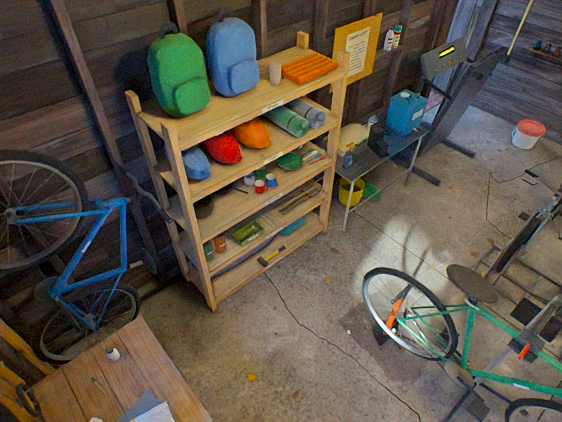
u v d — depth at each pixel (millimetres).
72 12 1899
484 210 4174
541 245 3838
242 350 3052
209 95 2152
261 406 2763
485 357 3033
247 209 2805
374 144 3612
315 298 3389
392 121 3872
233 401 2785
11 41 1801
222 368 2951
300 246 3797
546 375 2939
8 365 1987
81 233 2653
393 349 3072
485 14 4919
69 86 2079
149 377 2019
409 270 3609
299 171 3112
